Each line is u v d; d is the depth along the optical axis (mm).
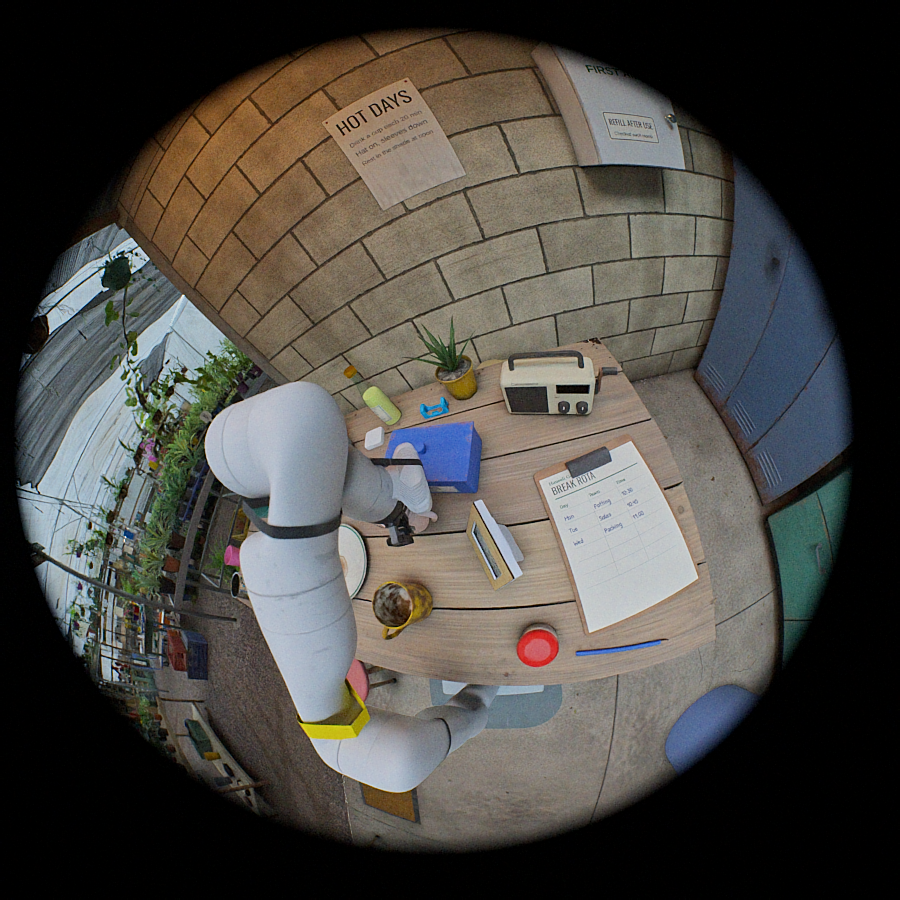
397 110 226
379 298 833
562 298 787
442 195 497
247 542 107
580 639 241
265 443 100
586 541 321
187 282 569
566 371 385
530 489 421
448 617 352
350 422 800
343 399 1340
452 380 553
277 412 104
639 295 685
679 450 814
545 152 318
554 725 434
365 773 57
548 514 377
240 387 1936
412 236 624
